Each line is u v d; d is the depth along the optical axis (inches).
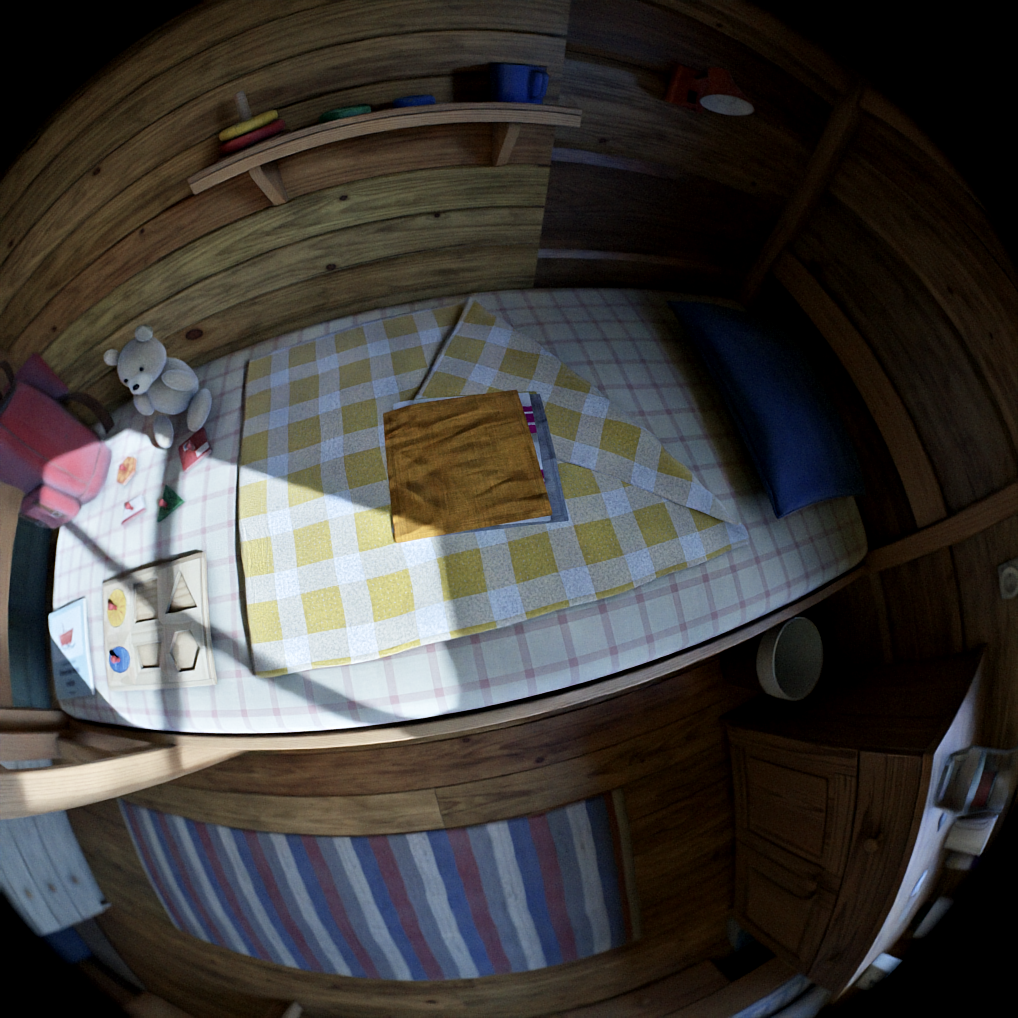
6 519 13.29
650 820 27.84
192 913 19.44
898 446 16.66
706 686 32.23
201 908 20.26
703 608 19.31
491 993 19.26
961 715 6.00
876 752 10.72
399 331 24.79
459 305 25.61
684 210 20.88
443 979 20.17
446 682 17.89
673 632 18.99
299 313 26.33
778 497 18.84
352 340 24.54
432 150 15.42
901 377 14.92
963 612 10.67
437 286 27.85
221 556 19.87
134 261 13.95
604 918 23.58
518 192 19.74
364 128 10.36
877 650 21.16
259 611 18.41
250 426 22.18
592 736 31.00
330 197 17.09
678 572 19.82
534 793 29.26
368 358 23.94
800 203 15.41
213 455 21.81
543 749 30.66
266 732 17.65
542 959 21.56
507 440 21.43
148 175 8.42
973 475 9.26
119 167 6.12
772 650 24.24
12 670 19.59
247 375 23.70
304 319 27.15
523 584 19.18
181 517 20.34
